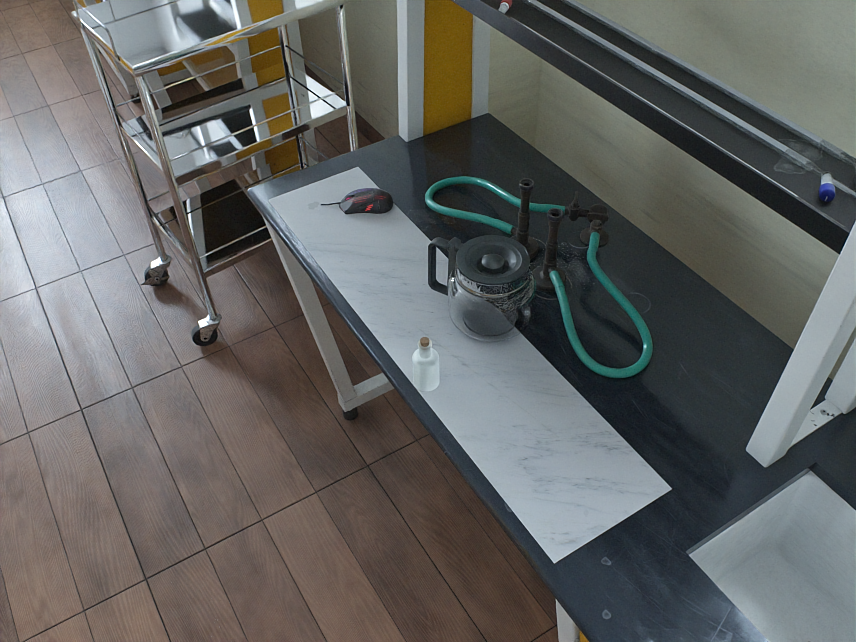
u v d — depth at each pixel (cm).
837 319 87.8
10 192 295.6
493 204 149.6
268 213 149.7
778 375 118.3
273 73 232.8
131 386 226.3
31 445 212.3
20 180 300.9
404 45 151.7
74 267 263.8
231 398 222.1
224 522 194.4
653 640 90.8
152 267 249.8
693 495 104.2
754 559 119.9
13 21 403.4
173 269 261.6
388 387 215.4
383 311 130.0
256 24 184.7
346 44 205.5
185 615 177.7
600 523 101.6
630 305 124.5
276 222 147.7
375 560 186.3
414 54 153.0
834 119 130.6
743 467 107.1
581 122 190.8
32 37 389.0
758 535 113.6
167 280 255.8
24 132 325.6
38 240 274.6
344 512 195.6
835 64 126.3
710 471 106.8
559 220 123.7
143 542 191.0
